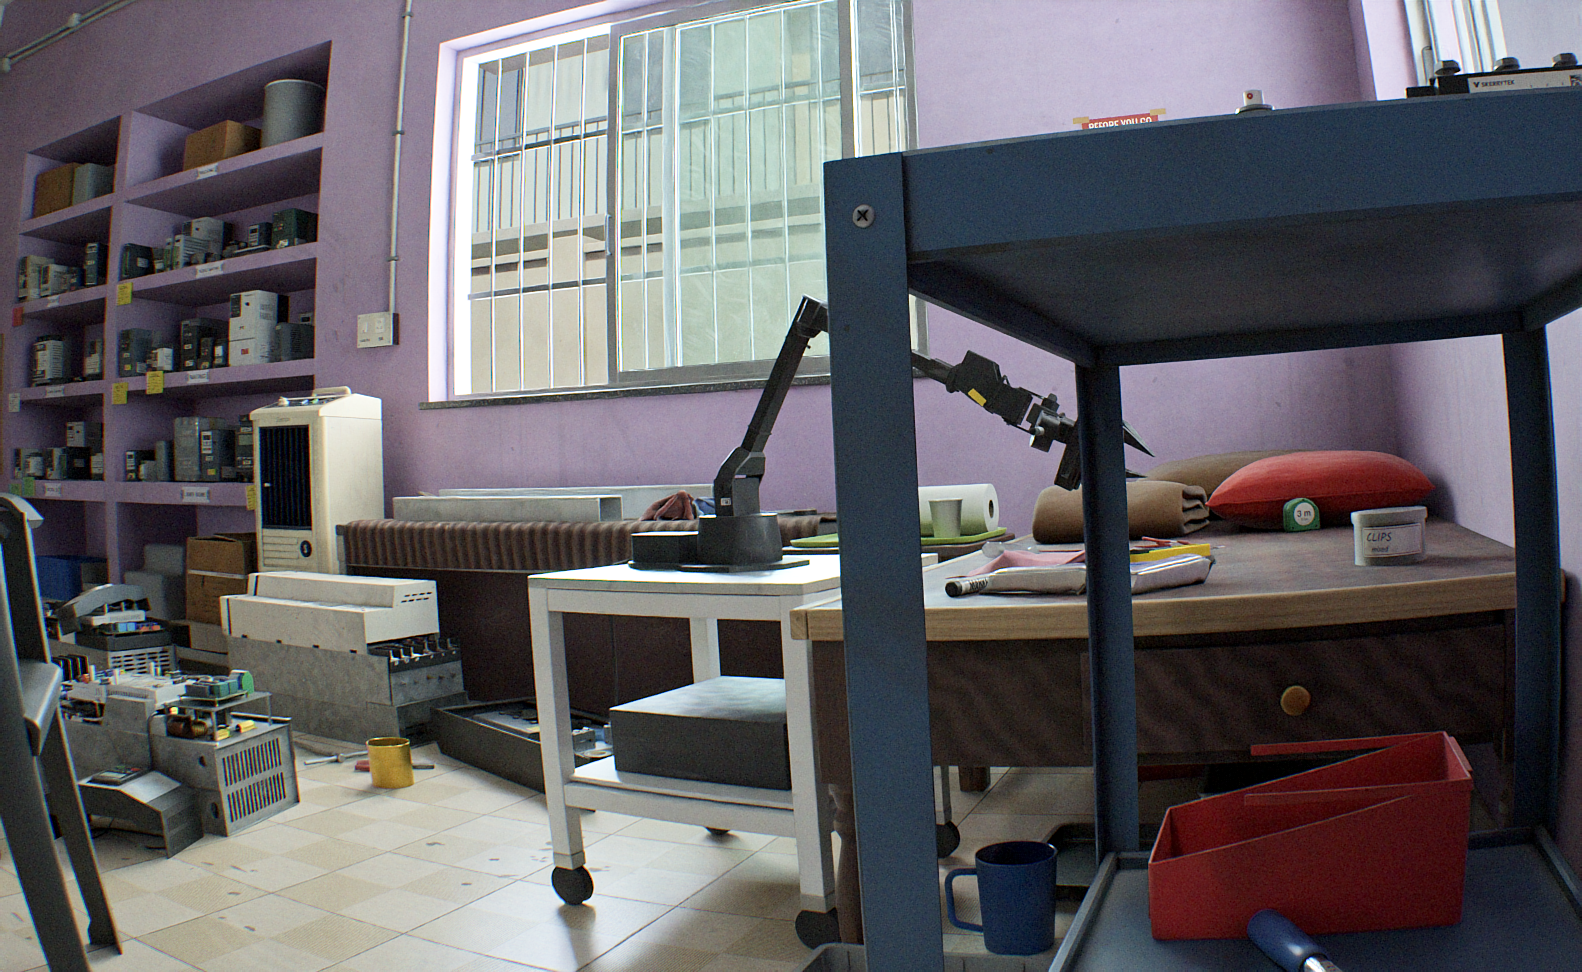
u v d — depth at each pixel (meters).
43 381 4.568
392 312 3.746
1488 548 1.373
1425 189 0.404
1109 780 0.992
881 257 0.455
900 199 0.455
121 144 4.395
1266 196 0.420
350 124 3.926
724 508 1.790
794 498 3.280
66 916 0.829
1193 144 0.430
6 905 1.205
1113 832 0.986
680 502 2.993
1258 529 2.165
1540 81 0.437
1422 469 2.335
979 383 1.706
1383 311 0.873
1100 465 1.026
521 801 2.212
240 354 4.049
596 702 2.874
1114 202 0.436
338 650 2.670
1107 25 3.169
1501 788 1.427
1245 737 1.162
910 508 0.441
